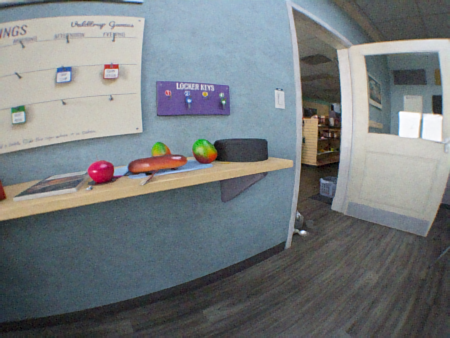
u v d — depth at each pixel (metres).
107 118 0.568
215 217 0.966
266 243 1.264
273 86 0.952
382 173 1.521
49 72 0.396
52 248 0.550
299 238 1.556
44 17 0.299
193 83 0.703
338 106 7.717
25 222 0.475
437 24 0.884
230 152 0.622
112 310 0.741
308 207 2.197
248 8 0.718
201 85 0.724
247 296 0.954
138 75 0.577
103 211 0.658
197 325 0.741
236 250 1.119
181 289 0.963
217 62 0.745
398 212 1.441
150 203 0.763
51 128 0.464
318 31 1.149
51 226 0.541
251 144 0.610
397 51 1.030
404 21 1.103
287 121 1.073
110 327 0.647
